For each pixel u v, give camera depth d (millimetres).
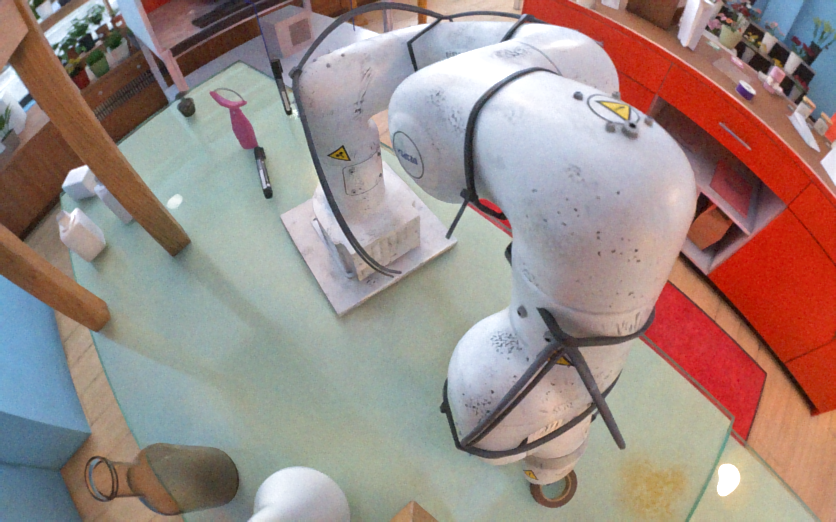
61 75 224
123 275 522
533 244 131
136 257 540
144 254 543
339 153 349
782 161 823
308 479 324
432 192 187
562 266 123
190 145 682
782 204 922
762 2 2275
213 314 489
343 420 420
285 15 1907
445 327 480
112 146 334
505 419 183
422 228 535
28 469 797
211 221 574
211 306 495
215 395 429
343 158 356
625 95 1280
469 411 196
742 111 874
